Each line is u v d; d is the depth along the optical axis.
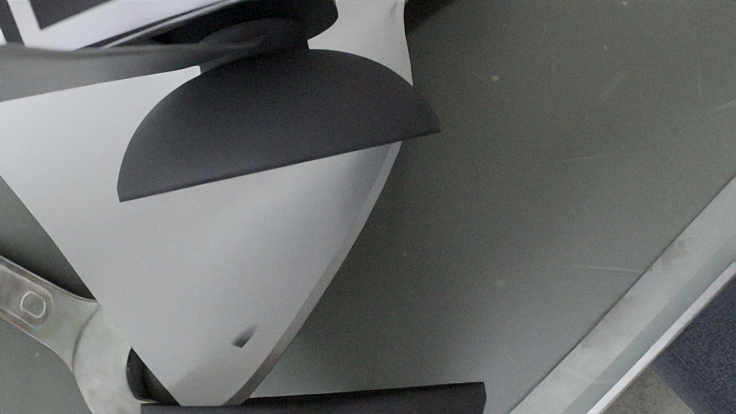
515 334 0.080
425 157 0.098
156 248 0.094
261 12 0.051
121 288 0.087
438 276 0.089
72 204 0.111
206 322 0.065
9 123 0.118
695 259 0.075
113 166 0.116
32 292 0.116
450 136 0.098
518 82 0.096
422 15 0.111
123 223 0.105
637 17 0.091
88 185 0.114
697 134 0.079
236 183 0.098
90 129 0.120
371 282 0.093
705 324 0.282
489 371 0.079
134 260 0.094
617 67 0.089
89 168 0.116
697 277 0.075
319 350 0.092
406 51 0.076
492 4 0.105
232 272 0.073
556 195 0.086
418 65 0.106
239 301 0.064
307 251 0.062
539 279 0.082
